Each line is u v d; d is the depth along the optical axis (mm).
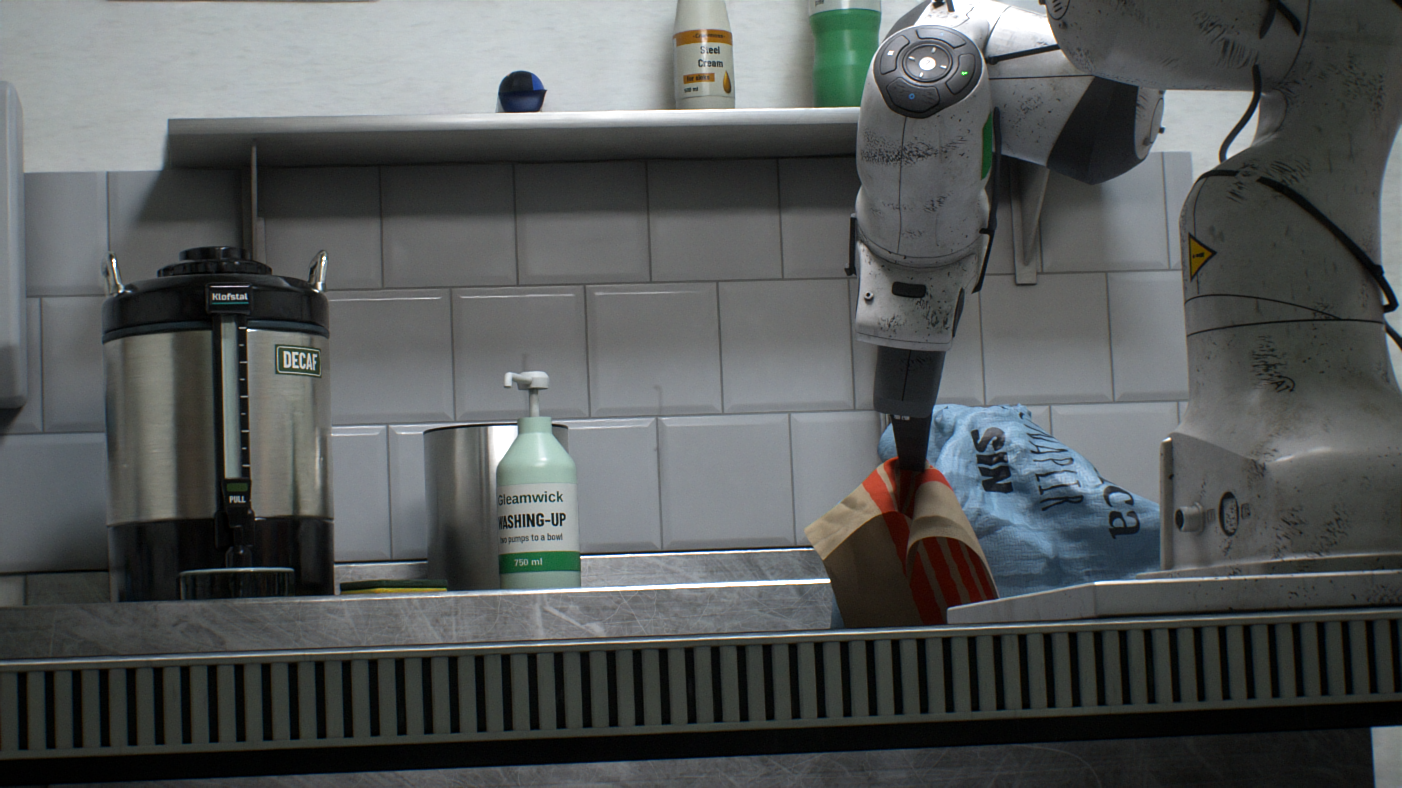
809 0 3633
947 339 2123
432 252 3653
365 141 3515
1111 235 3756
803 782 3013
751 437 3670
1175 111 3795
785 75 3741
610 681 1552
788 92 3739
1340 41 1815
